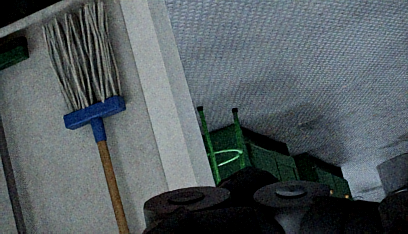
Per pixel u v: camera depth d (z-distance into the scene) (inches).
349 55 156.38
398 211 6.21
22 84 92.40
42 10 92.88
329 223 6.46
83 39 87.11
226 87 155.07
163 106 85.85
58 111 90.31
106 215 86.64
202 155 87.79
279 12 125.56
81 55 87.11
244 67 146.56
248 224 6.60
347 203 6.52
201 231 6.54
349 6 130.95
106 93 85.38
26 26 93.32
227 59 140.02
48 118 90.62
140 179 85.89
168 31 91.19
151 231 6.29
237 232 6.56
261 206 6.72
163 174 85.11
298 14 128.48
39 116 91.05
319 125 206.34
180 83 89.07
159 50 86.90
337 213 6.47
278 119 189.16
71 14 91.49
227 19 122.74
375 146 255.64
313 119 198.43
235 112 170.02
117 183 86.71
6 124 92.40
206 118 171.98
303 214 6.61
